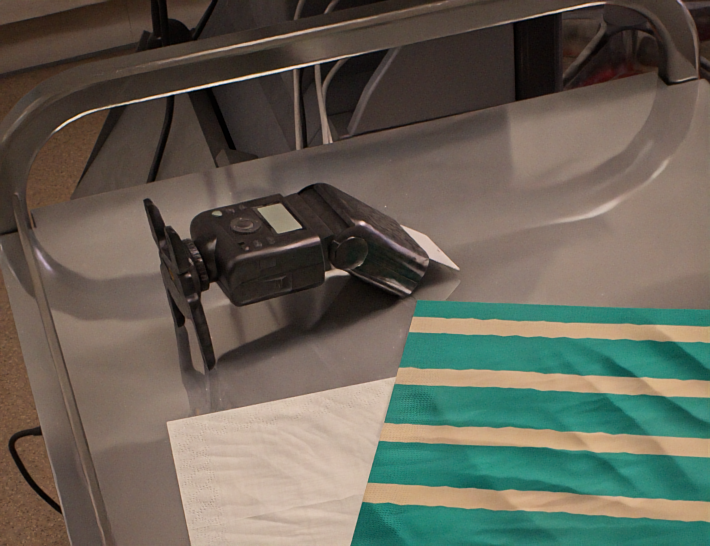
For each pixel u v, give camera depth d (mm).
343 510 889
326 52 1101
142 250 1087
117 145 1671
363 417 944
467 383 958
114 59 1080
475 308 1012
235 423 949
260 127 1491
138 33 2904
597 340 978
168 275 981
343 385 968
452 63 1350
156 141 1593
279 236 967
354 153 1156
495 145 1150
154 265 1073
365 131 1369
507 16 1123
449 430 929
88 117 2747
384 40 1107
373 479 903
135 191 1140
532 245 1058
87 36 2876
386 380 967
